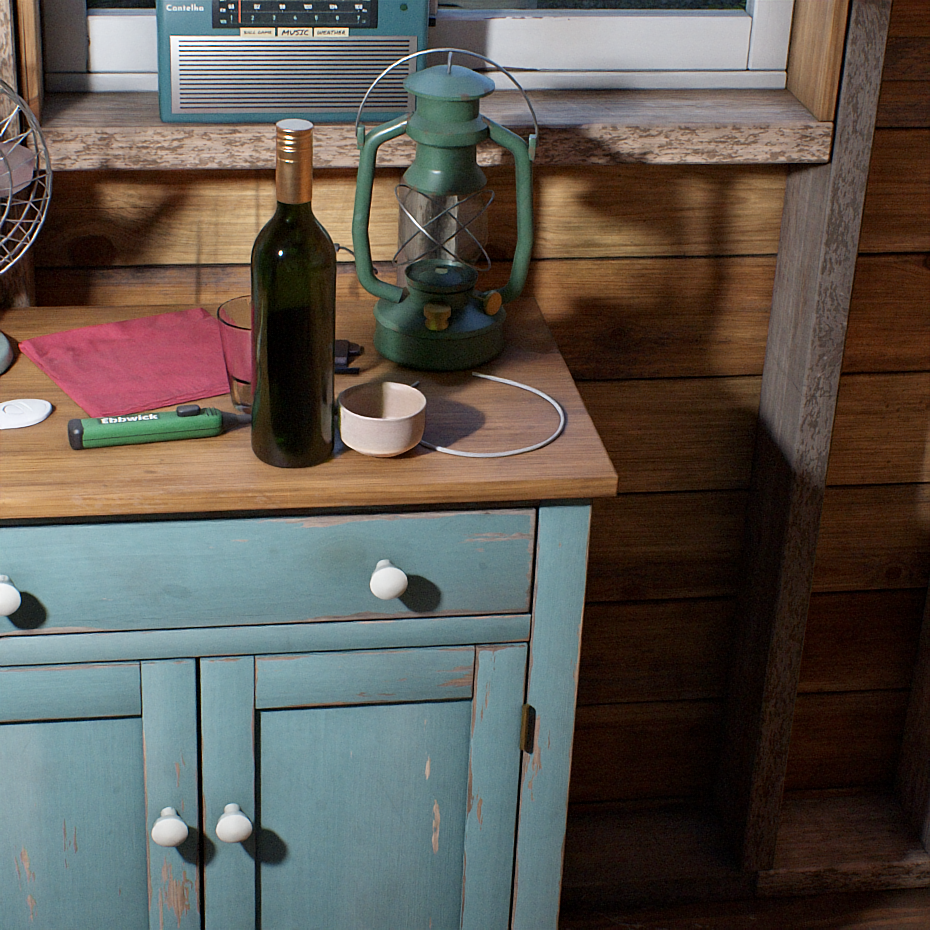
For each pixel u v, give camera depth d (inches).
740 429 99.55
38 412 75.33
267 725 77.18
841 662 106.91
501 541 74.73
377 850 80.67
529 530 74.69
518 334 84.15
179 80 81.76
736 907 105.05
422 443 74.85
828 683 107.41
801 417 92.93
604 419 98.15
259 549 73.34
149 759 76.74
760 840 103.89
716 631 104.80
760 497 99.18
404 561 74.49
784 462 95.32
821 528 102.85
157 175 89.22
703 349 97.22
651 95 88.87
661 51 88.83
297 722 77.32
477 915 82.60
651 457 99.51
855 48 85.15
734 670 104.52
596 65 88.68
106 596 73.26
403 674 76.73
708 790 109.42
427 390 79.07
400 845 80.73
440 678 77.07
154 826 76.74
